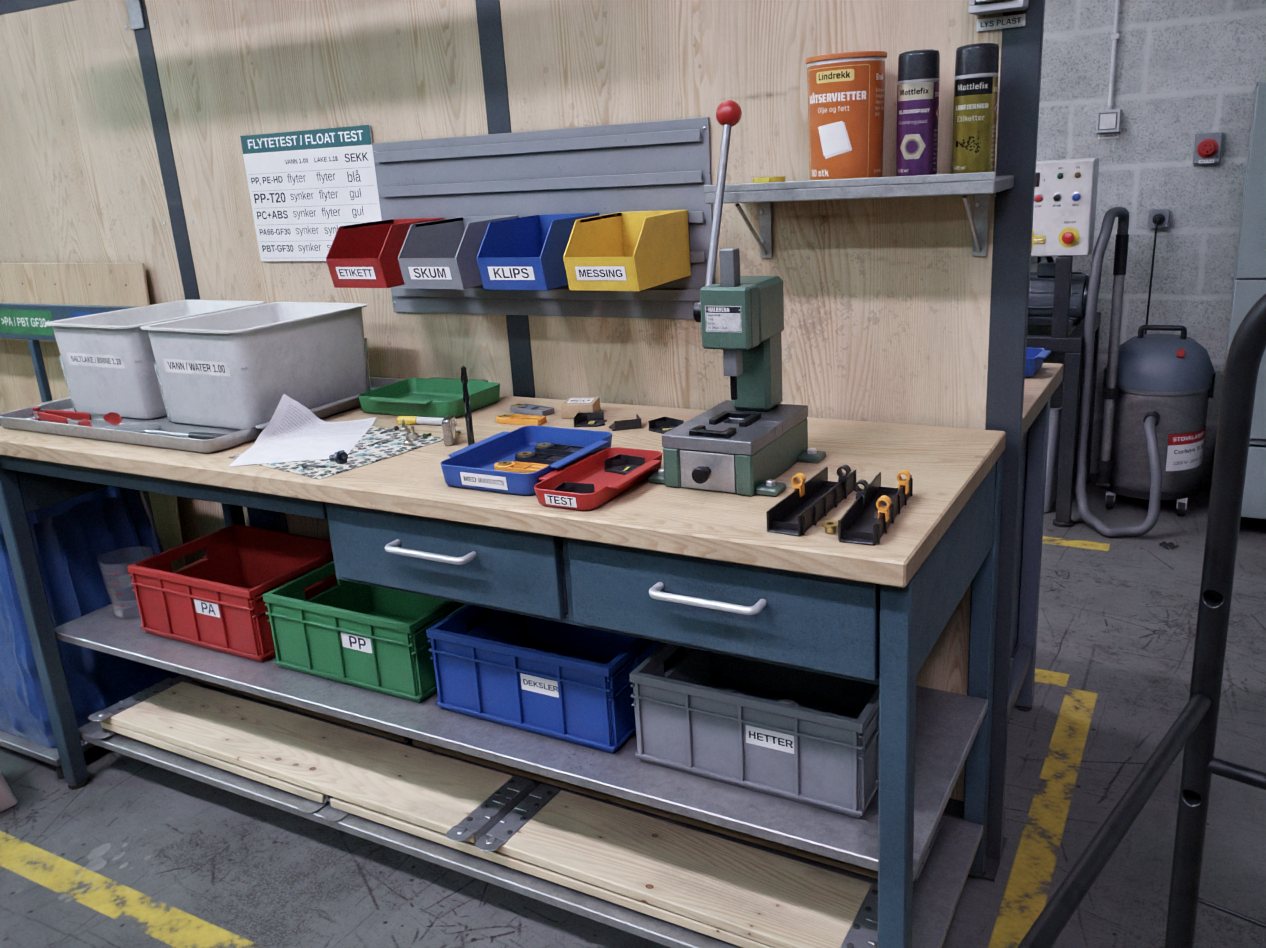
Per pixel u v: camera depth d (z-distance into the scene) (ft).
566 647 7.082
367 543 5.798
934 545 4.565
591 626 5.231
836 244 6.160
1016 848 6.911
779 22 5.962
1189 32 12.417
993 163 5.352
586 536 4.896
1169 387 12.117
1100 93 13.036
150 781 8.306
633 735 6.078
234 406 6.904
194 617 7.496
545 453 5.825
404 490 5.481
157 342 7.082
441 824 6.541
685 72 6.321
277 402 7.021
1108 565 11.296
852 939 5.418
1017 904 6.410
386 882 6.949
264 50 7.908
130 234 9.269
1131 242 13.329
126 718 8.095
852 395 6.375
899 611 4.321
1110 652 9.419
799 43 5.940
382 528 5.705
